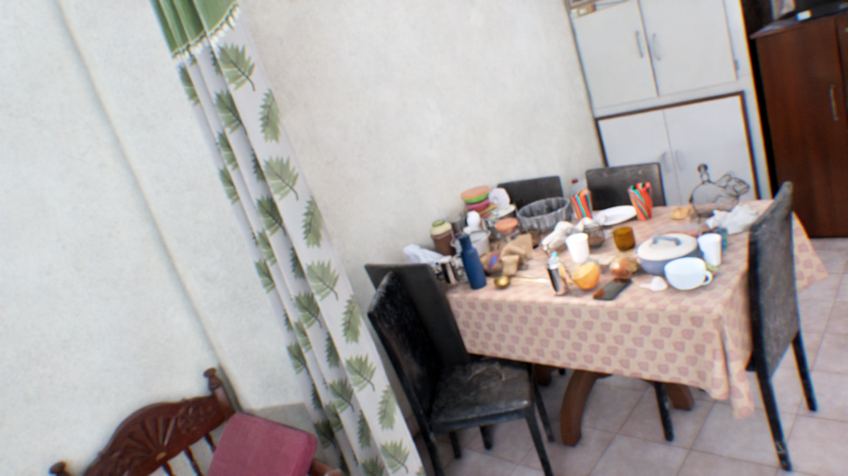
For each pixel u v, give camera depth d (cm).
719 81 353.7
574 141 400.2
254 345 212.4
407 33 288.7
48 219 175.7
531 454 243.3
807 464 192.9
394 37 282.3
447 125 307.6
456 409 211.6
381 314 204.3
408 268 235.1
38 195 174.0
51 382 174.7
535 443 206.1
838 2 284.5
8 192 168.4
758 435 212.5
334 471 169.9
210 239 201.7
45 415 173.2
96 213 185.6
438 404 218.7
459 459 254.9
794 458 197.1
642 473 213.7
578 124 404.9
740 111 352.9
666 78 373.9
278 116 168.0
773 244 178.0
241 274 209.7
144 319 195.3
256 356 212.8
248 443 187.6
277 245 181.5
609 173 280.9
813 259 221.9
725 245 201.0
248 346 210.6
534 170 364.2
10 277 168.1
